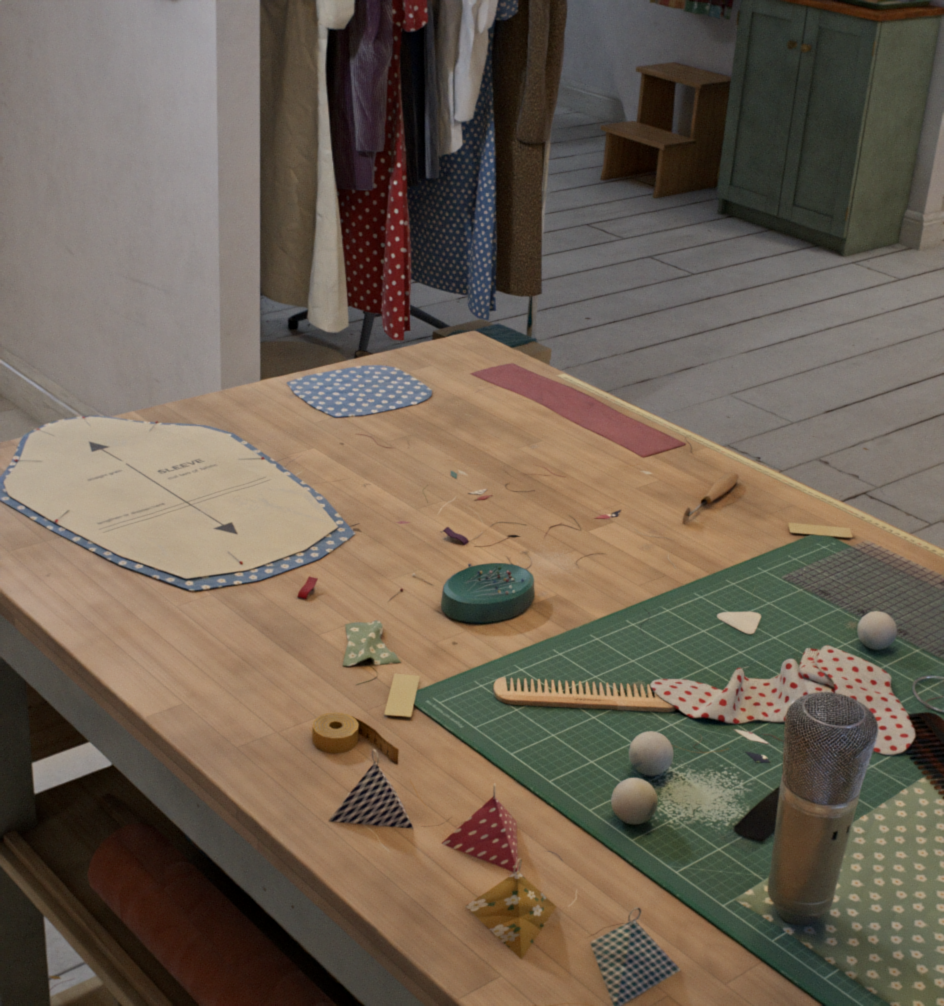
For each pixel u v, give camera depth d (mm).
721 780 1426
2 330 4348
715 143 6638
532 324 4440
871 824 1382
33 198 4005
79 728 1707
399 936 1231
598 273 5639
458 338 2376
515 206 3947
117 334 3844
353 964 1374
